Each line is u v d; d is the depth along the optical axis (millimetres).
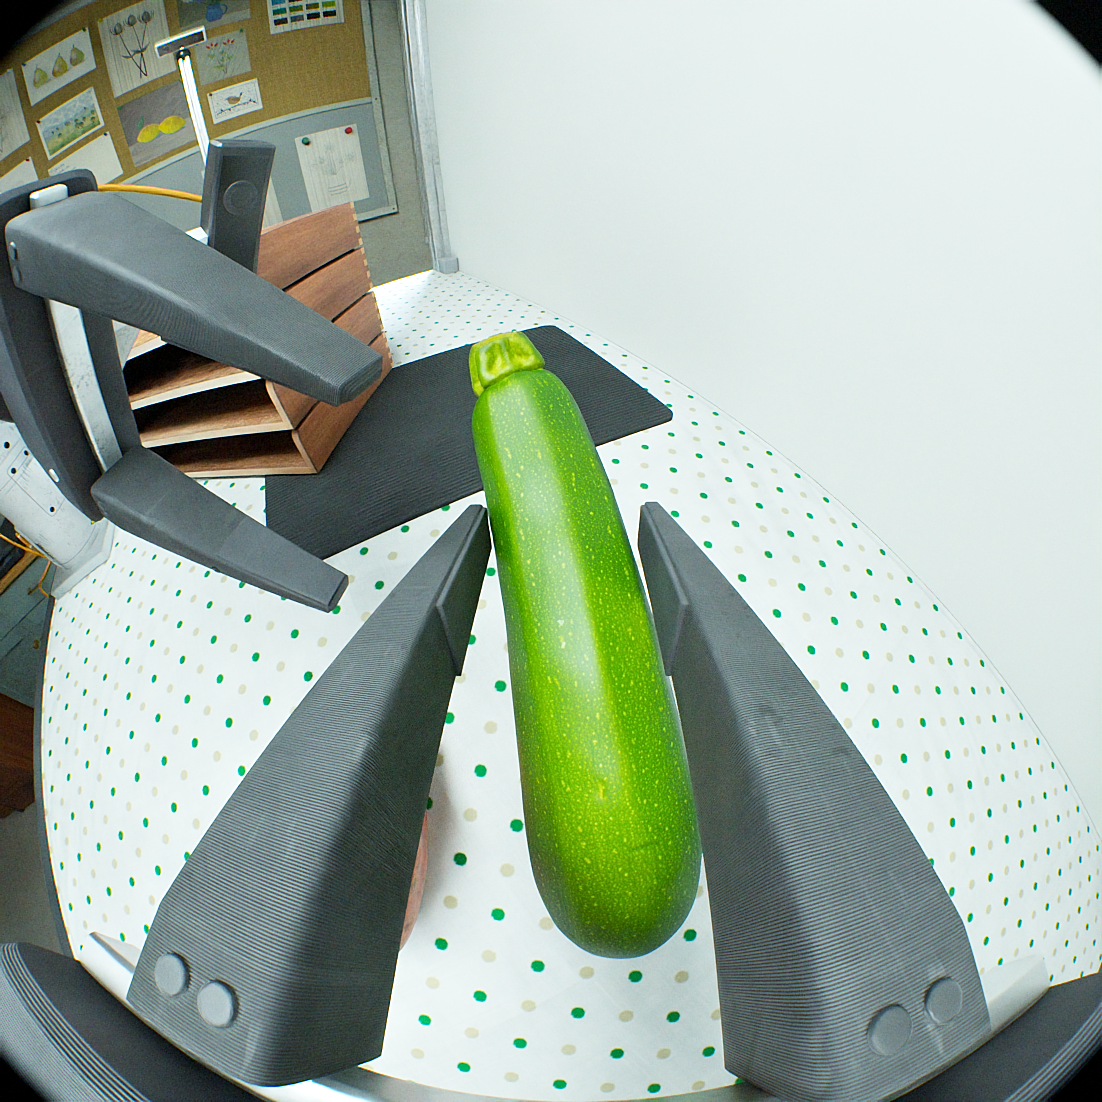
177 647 263
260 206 118
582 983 147
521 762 92
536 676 89
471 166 522
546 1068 111
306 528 333
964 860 147
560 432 101
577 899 74
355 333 390
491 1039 123
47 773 166
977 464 205
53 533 254
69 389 62
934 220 138
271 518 341
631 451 390
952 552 255
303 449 341
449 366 489
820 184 192
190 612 284
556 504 96
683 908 76
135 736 211
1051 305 95
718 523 336
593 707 82
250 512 353
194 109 230
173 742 215
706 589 66
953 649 252
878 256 194
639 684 86
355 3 339
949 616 272
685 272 365
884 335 230
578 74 262
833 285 243
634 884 72
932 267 162
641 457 385
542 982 148
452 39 312
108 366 75
